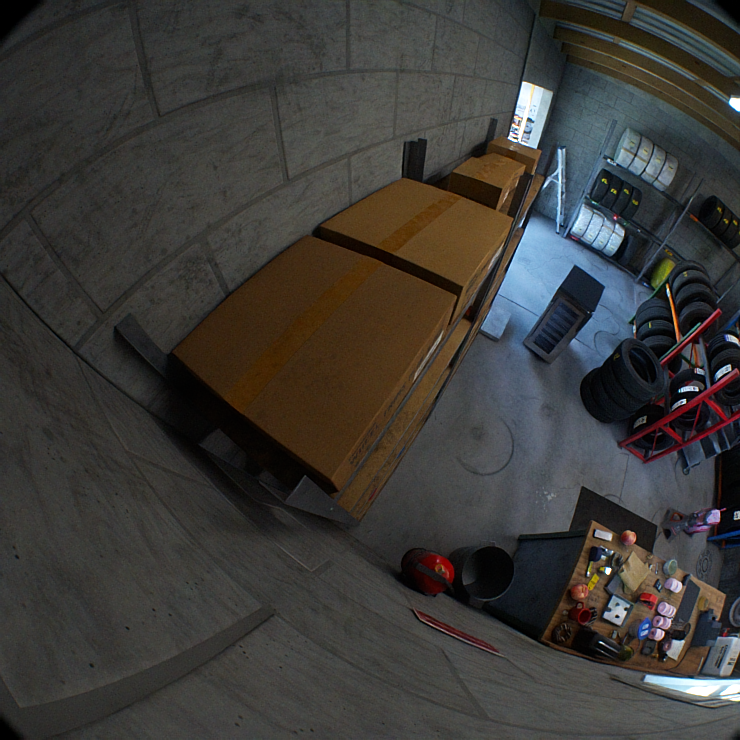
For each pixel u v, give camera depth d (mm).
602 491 2098
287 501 259
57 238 206
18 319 157
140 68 150
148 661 56
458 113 913
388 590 616
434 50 543
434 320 526
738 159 1144
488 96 1021
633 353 2190
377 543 1943
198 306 515
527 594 1334
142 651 59
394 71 515
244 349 484
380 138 670
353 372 467
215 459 727
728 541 1535
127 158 235
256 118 365
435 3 373
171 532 182
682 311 1903
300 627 186
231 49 225
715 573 1407
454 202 768
